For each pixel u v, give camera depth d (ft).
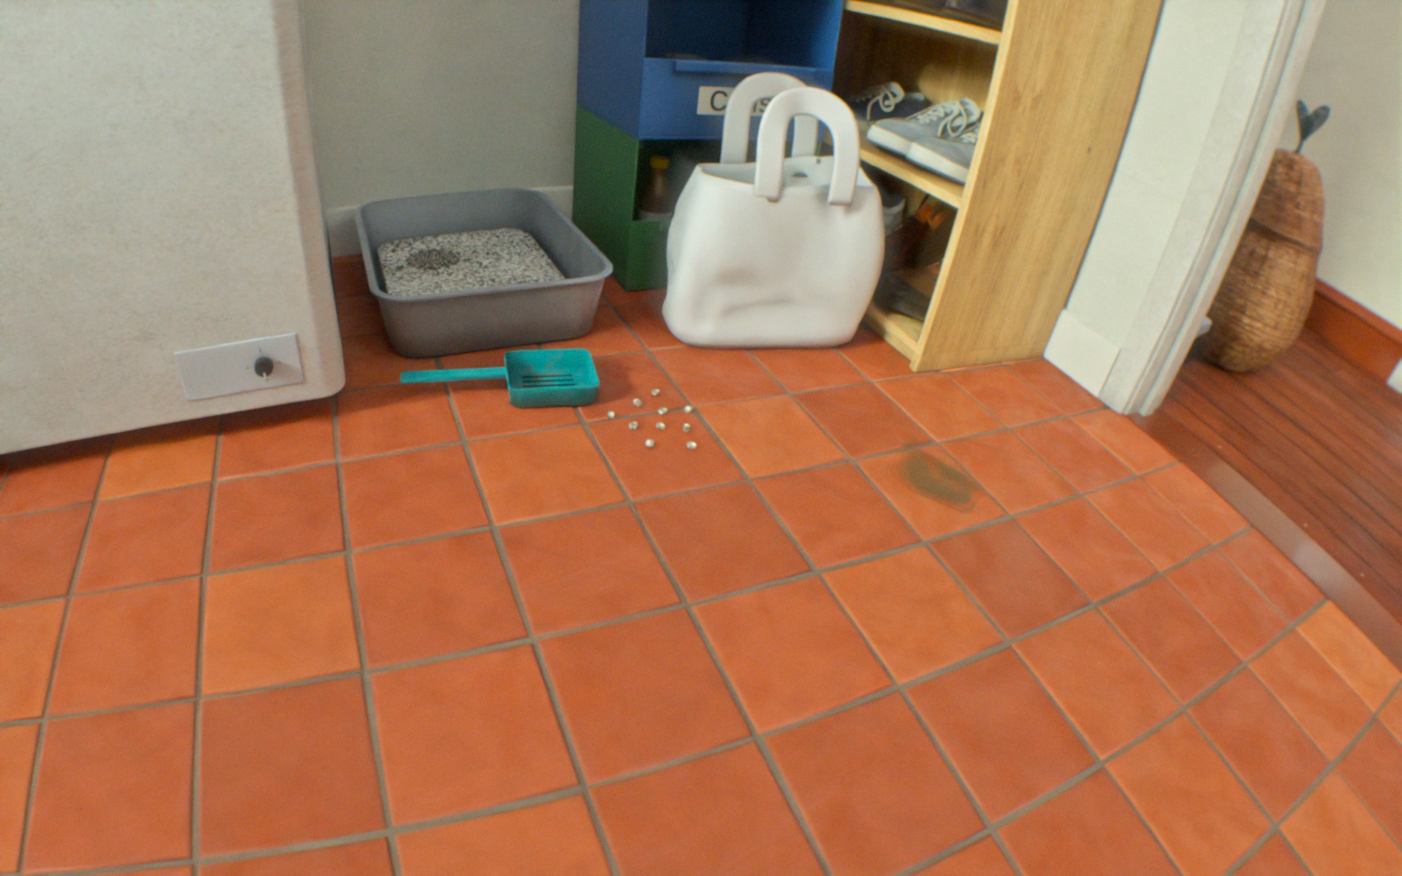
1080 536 2.423
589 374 3.194
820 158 3.227
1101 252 3.078
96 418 2.653
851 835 1.603
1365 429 3.126
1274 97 1.986
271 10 1.934
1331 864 1.239
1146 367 2.943
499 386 3.209
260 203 2.327
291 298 2.585
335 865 1.574
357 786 1.750
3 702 1.866
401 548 2.428
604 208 4.058
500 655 2.084
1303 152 4.082
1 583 2.244
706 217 3.034
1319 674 1.766
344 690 1.983
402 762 1.805
